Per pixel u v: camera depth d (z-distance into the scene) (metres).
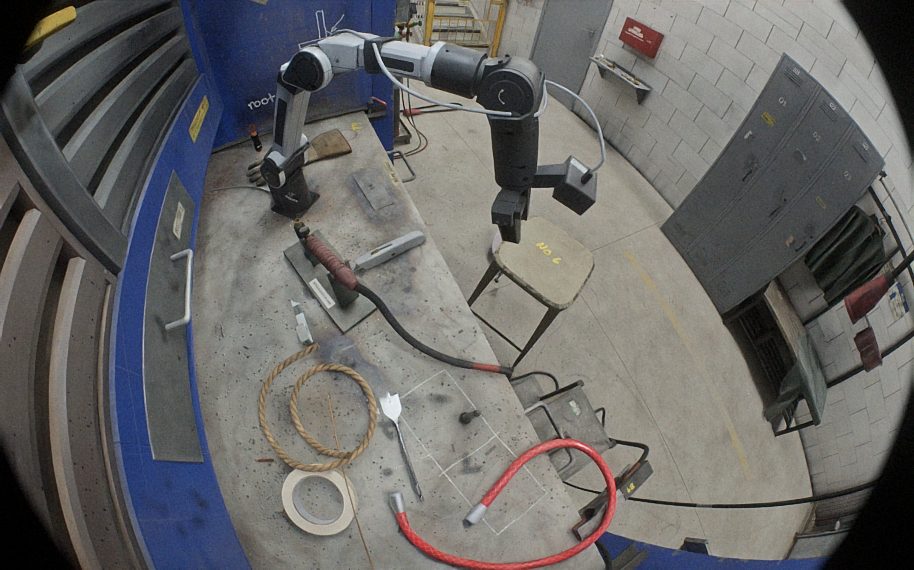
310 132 0.805
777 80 0.771
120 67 0.172
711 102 1.559
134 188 0.251
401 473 0.386
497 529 0.347
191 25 0.359
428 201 1.943
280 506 0.323
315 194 0.657
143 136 0.261
